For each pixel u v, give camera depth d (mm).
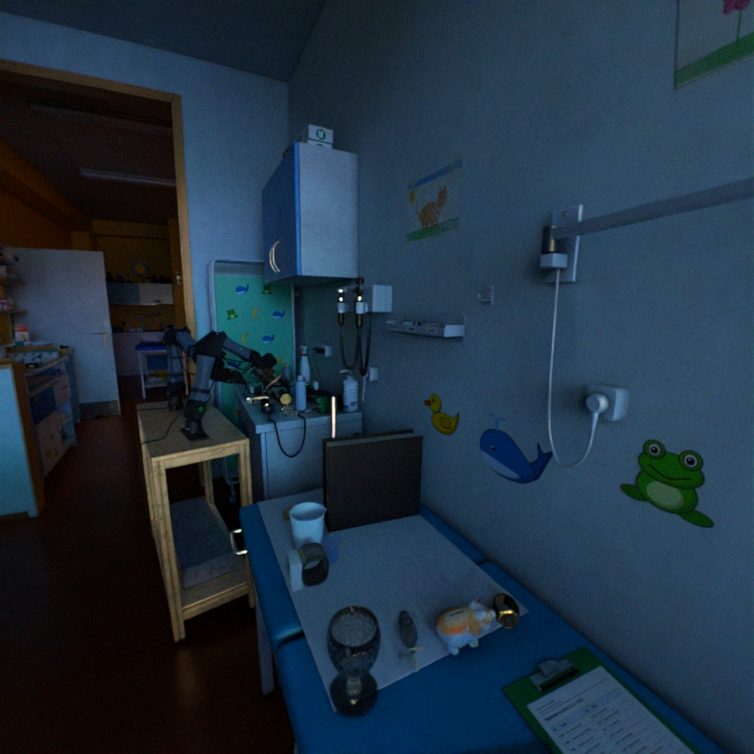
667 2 585
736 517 564
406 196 1341
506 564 1026
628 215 586
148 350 5239
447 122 1108
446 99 1103
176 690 1284
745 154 521
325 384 2318
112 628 1530
